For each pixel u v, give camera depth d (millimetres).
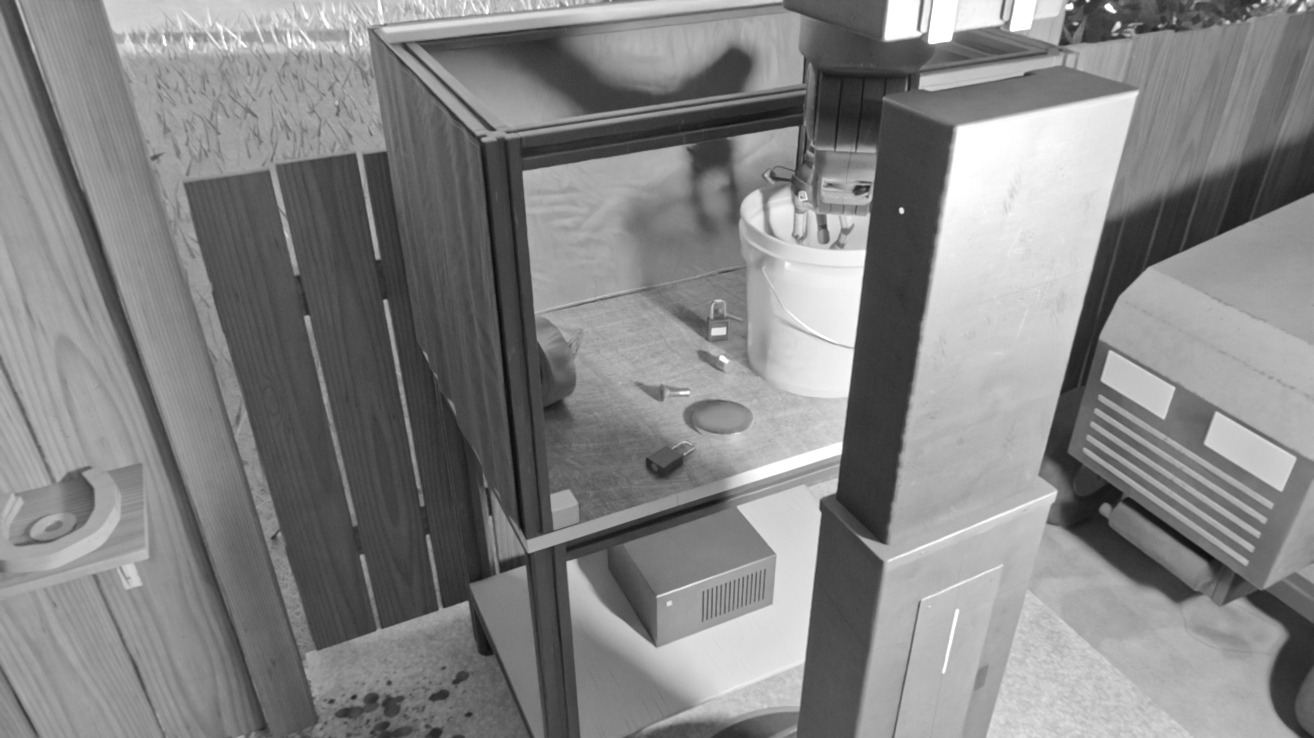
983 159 750
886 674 1036
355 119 5579
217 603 1816
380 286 1795
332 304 1769
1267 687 2094
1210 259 1943
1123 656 2168
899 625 1000
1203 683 2104
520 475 1255
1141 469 1977
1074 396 2398
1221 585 1978
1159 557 2020
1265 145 2804
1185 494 1893
